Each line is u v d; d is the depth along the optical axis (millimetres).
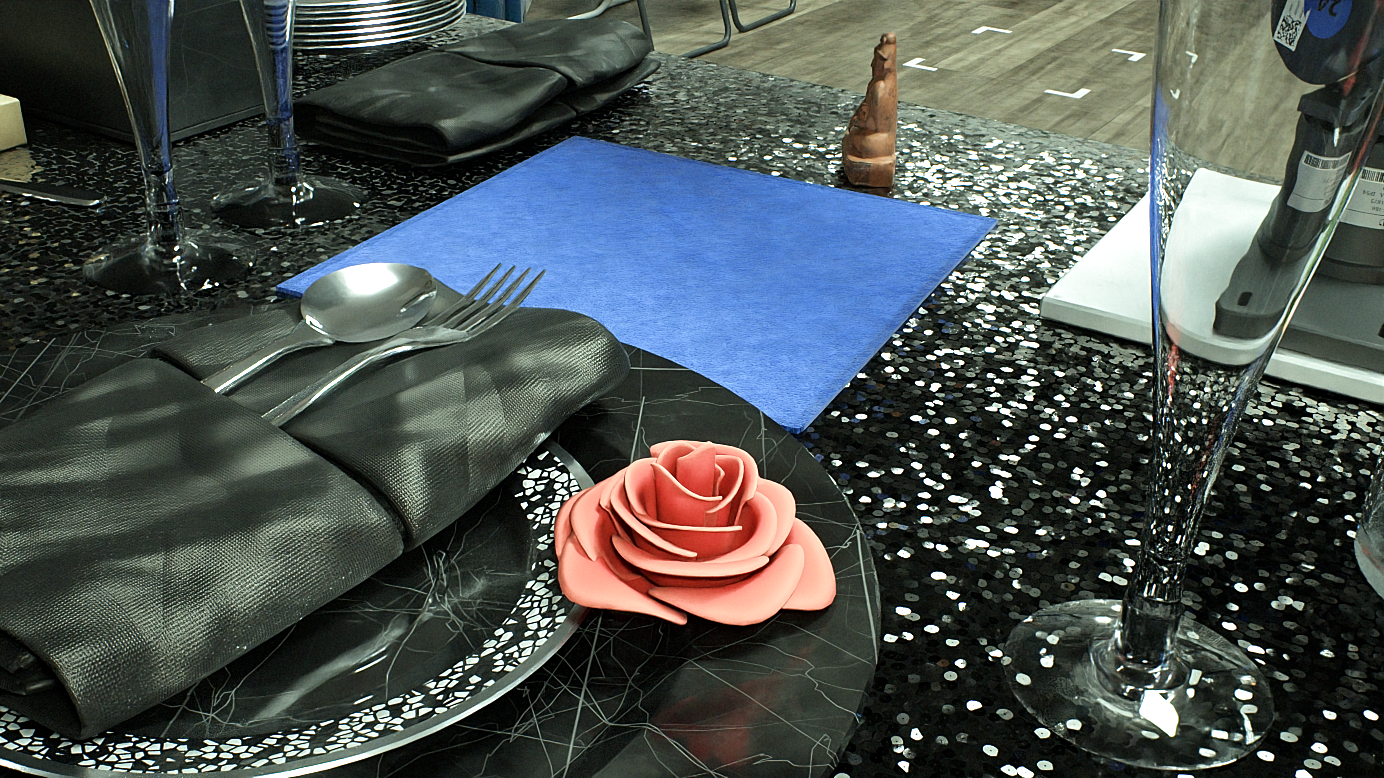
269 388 440
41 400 469
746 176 726
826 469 478
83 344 497
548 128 770
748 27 4022
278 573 369
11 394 469
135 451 396
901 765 354
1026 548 440
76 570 347
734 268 621
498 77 777
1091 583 424
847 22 4163
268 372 446
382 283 495
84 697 323
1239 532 452
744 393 520
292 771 316
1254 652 397
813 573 379
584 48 837
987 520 453
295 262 617
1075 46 4001
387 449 408
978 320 585
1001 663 390
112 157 726
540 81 768
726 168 736
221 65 762
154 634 341
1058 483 474
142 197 678
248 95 783
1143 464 487
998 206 705
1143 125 3362
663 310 582
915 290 604
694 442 392
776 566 372
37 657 332
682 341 556
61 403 413
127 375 423
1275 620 411
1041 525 451
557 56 819
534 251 631
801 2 4370
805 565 379
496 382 436
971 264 637
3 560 345
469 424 422
